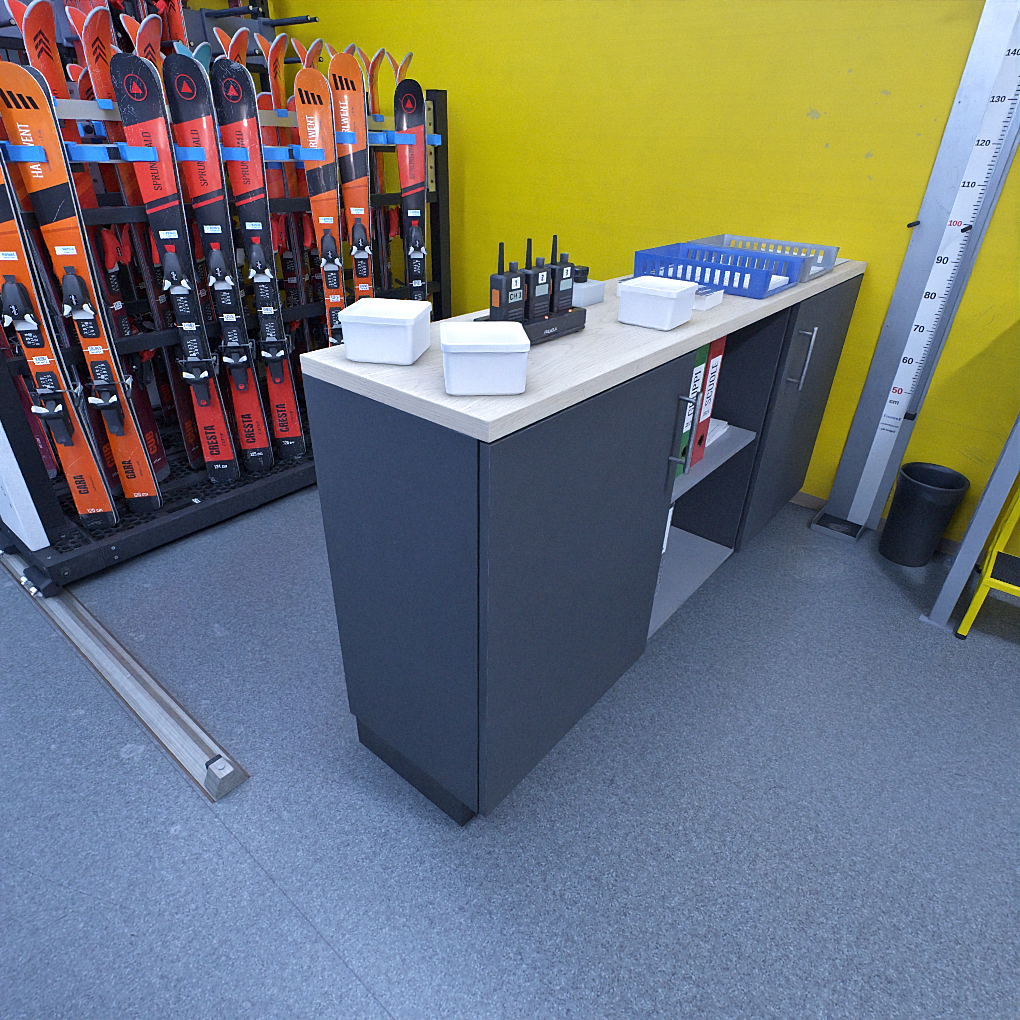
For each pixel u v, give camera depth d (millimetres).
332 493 1107
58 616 1777
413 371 954
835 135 1946
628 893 1170
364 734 1409
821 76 1913
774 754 1446
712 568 1900
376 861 1208
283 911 1126
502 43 2522
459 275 3113
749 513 1927
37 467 1865
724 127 2131
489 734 1090
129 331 2032
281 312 2302
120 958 1056
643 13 2159
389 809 1301
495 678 1038
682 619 1845
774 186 2102
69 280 1677
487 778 1144
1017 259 1786
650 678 1639
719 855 1237
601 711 1540
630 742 1463
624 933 1111
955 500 1965
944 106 1764
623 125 2341
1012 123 1669
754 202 2158
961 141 1762
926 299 1947
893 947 1104
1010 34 1627
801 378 1717
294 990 1023
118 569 1975
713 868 1215
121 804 1294
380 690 1276
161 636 1722
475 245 2982
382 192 2565
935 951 1100
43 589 1803
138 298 2437
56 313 1730
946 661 1725
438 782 1264
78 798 1303
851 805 1339
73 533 1951
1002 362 1893
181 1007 999
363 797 1323
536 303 1083
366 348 968
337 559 1185
